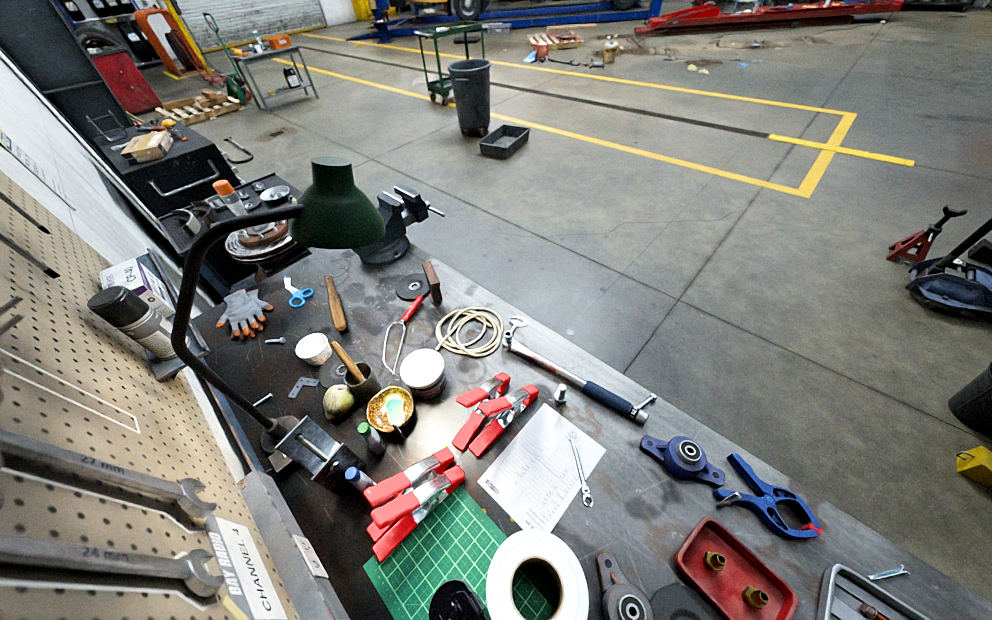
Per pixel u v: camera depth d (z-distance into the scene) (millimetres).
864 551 595
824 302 2092
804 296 2135
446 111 4973
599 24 8635
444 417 819
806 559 593
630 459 725
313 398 880
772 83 4797
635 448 739
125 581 295
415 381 806
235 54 5184
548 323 2134
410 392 871
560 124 4329
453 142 4181
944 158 3123
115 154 1949
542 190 3246
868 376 1747
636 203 2981
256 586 447
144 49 8563
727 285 2245
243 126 5167
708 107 4362
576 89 5236
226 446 756
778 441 1564
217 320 1099
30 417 333
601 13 8625
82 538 290
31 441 293
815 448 1533
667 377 1824
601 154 3673
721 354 1896
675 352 1925
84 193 1342
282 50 5237
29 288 492
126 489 374
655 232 2683
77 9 7640
